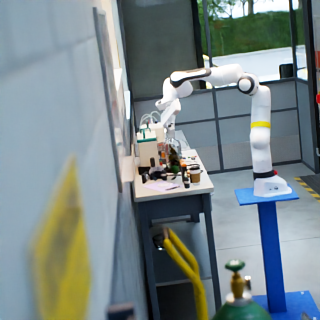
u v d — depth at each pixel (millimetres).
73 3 1653
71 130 1223
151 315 4464
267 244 4166
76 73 1464
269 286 4218
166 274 4235
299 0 31503
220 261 5253
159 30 10987
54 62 1105
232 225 6082
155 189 4088
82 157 1363
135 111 7917
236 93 7923
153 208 4066
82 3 1976
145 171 4499
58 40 1201
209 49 7801
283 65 8713
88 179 1419
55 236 823
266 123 4008
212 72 4042
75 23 1631
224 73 4026
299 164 8020
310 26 7166
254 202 3993
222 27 28885
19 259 634
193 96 7910
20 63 796
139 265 3879
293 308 4283
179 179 4273
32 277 662
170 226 5186
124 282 2229
